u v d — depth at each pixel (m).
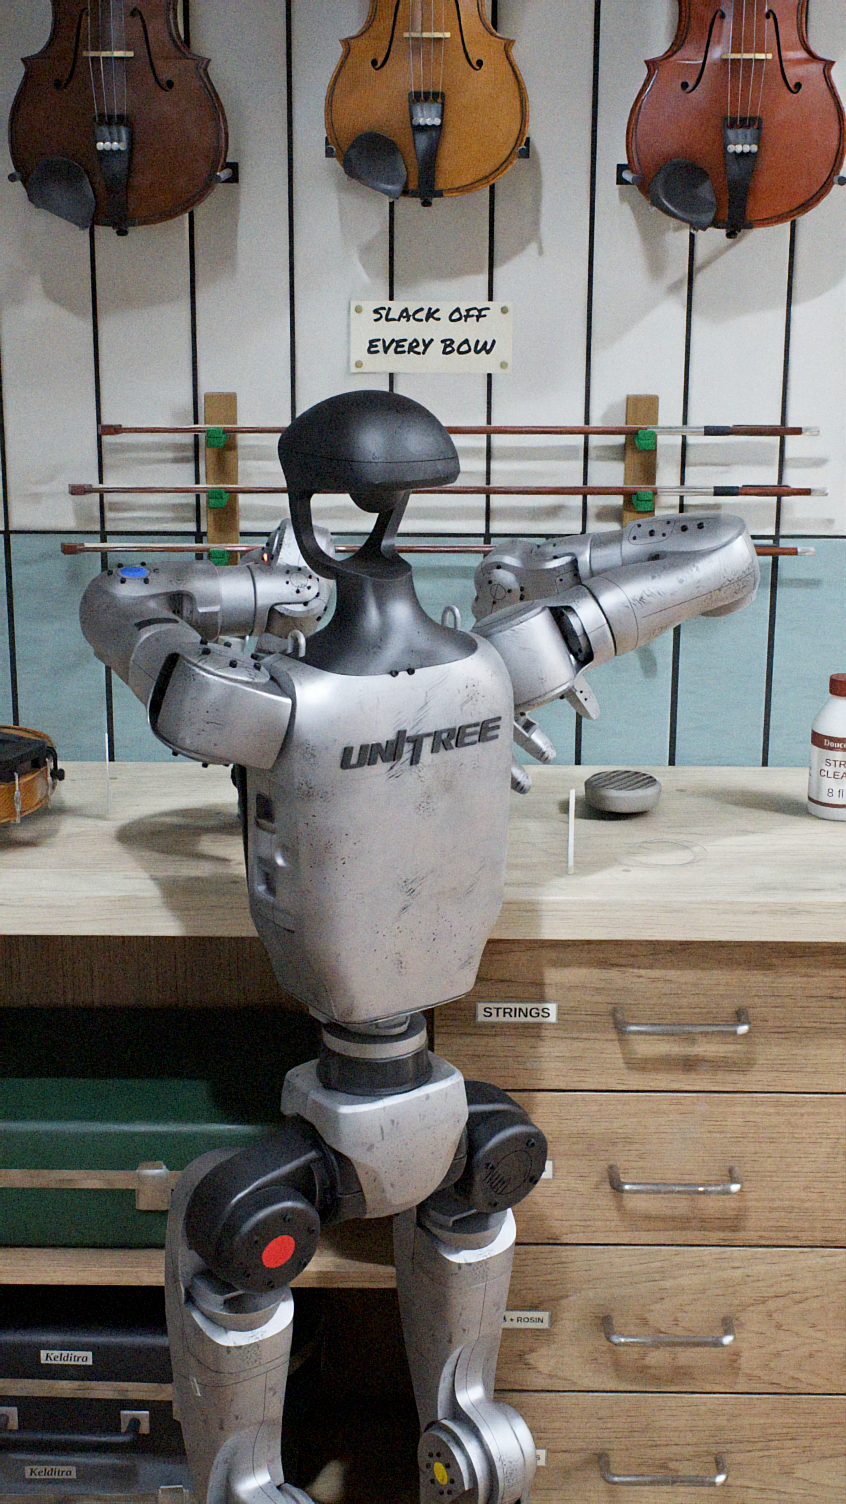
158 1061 2.239
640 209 2.185
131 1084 2.189
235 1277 1.772
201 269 2.208
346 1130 1.782
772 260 2.197
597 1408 2.148
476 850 1.766
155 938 2.387
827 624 2.302
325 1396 2.545
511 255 2.200
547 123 2.163
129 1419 2.194
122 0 1.990
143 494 2.274
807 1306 2.113
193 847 2.089
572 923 1.973
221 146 2.064
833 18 2.132
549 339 2.223
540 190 2.182
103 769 2.318
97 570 2.298
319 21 2.139
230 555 2.271
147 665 1.695
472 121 2.049
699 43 2.026
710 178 2.059
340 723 1.662
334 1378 2.538
